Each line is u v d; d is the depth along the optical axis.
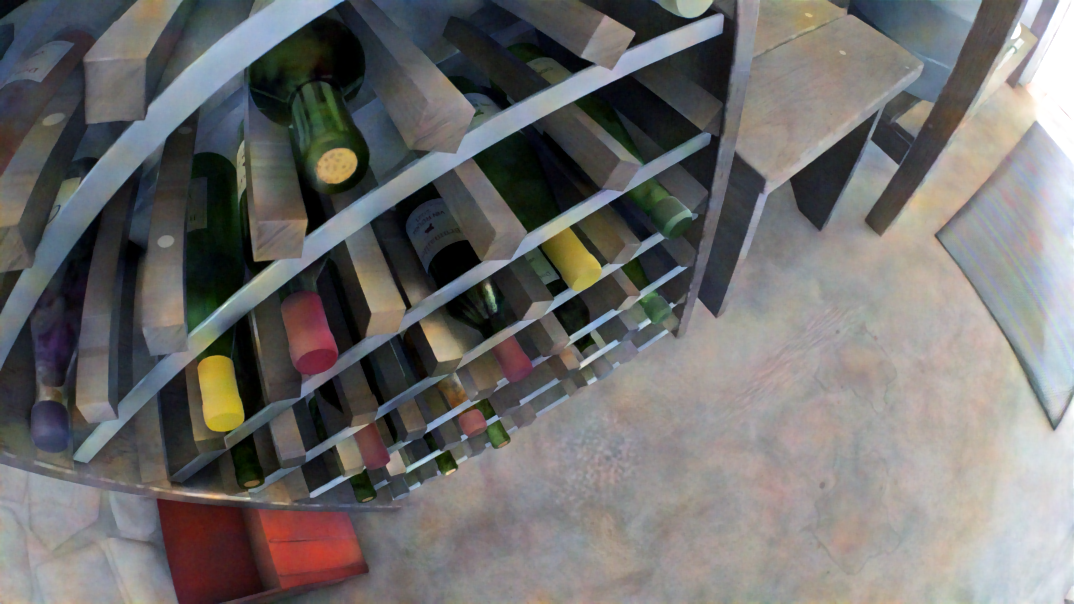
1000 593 0.350
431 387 0.604
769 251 0.753
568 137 0.304
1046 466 0.404
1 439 0.134
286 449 0.366
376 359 0.503
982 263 0.606
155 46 0.099
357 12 0.244
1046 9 0.420
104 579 0.387
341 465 0.464
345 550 0.649
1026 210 0.602
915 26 0.430
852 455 0.573
